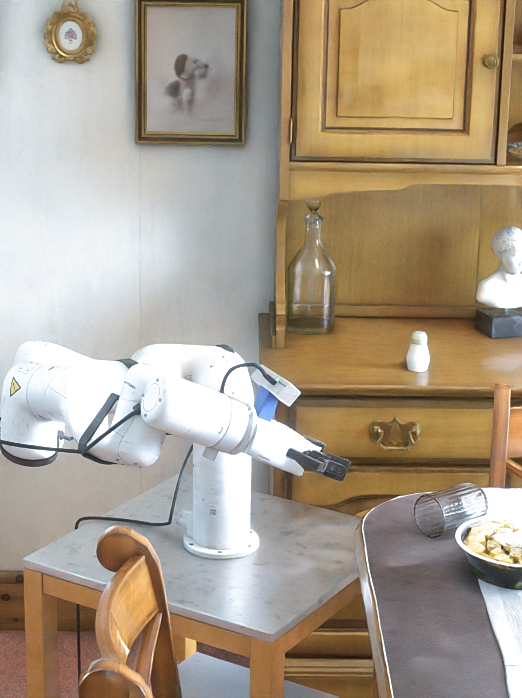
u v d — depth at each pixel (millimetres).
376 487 3035
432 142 3040
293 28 2979
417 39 2982
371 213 3349
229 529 2540
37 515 3569
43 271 3400
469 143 3041
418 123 3036
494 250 3254
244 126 3291
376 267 3385
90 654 3532
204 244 3387
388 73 3000
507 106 3022
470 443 3011
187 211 3365
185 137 3302
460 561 2236
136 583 2058
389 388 2961
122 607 2000
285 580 2466
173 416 2038
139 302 3423
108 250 3388
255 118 3308
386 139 3037
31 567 2520
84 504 3563
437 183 3068
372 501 3053
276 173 3321
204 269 3403
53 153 3323
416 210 3349
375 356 3133
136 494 3557
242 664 3502
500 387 2702
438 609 2089
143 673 2053
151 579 2101
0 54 3260
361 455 3015
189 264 3400
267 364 3069
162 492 2804
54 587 2506
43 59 3264
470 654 1969
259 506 2751
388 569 2206
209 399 2069
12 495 3554
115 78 3278
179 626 2387
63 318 3432
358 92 3010
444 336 3277
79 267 3398
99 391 2241
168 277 3408
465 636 2016
